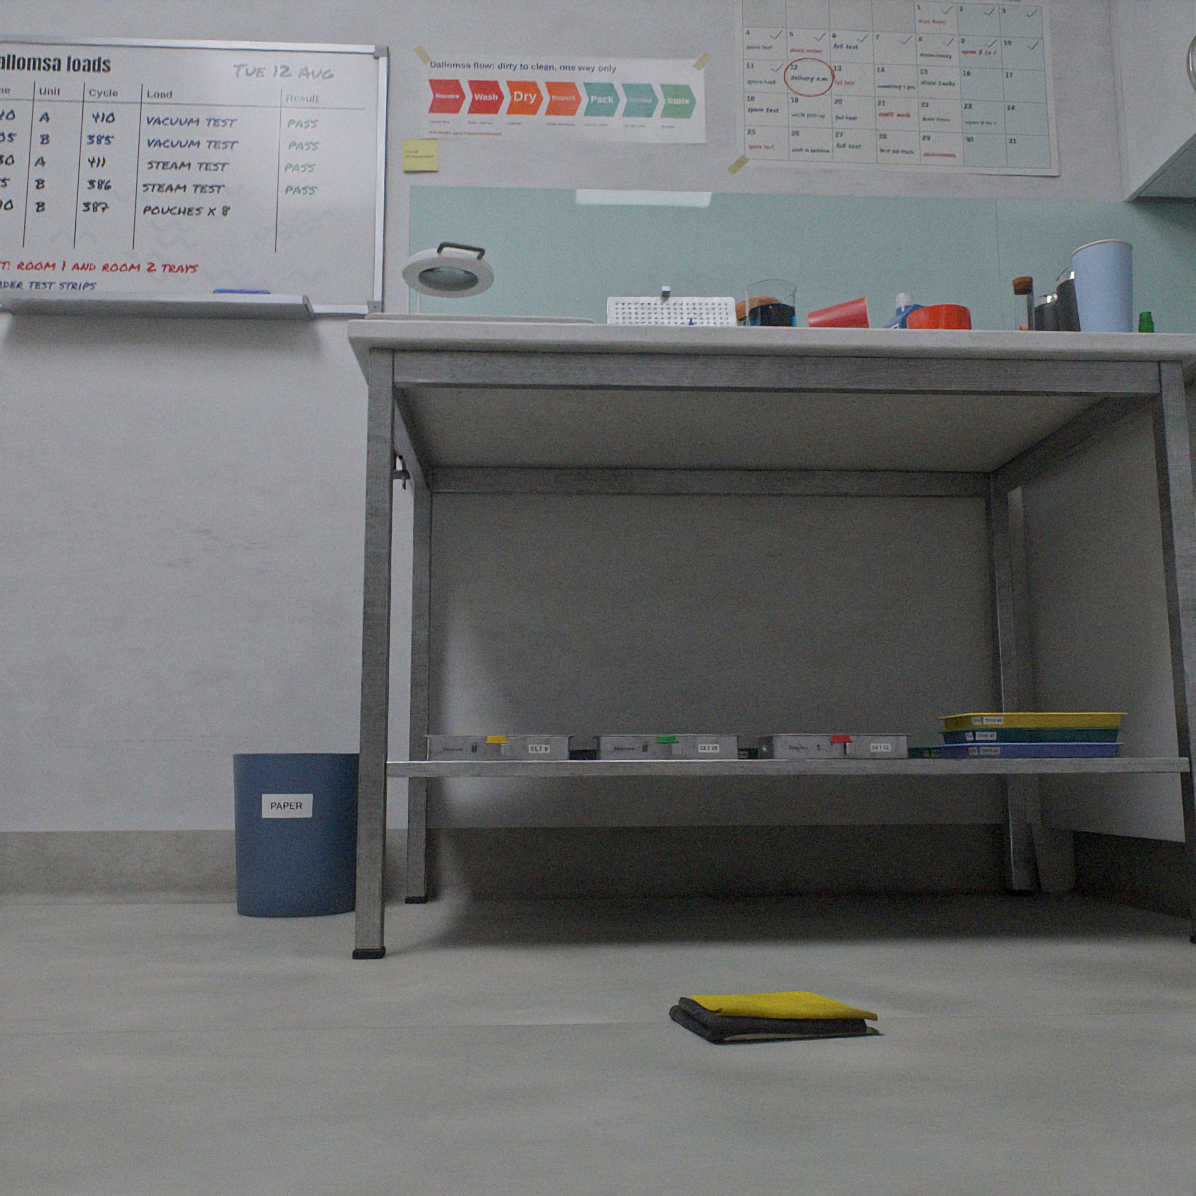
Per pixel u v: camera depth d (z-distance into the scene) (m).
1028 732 1.683
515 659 2.320
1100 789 2.089
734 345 1.654
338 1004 1.232
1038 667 2.345
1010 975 1.383
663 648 2.340
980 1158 0.735
